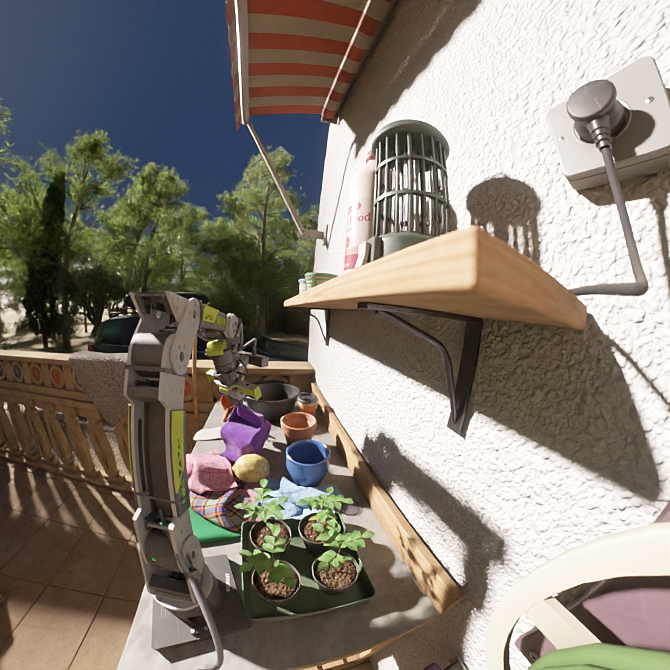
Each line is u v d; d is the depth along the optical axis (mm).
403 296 103
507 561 130
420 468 321
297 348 4051
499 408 201
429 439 310
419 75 239
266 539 205
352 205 296
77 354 736
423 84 239
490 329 220
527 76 77
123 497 814
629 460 61
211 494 377
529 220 154
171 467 179
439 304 123
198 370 952
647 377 59
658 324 52
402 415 386
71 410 715
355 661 283
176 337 210
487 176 190
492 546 158
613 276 83
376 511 396
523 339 178
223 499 358
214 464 443
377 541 329
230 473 447
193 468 407
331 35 309
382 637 132
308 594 206
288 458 460
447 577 188
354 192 291
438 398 301
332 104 727
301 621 157
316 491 434
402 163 220
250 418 557
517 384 183
